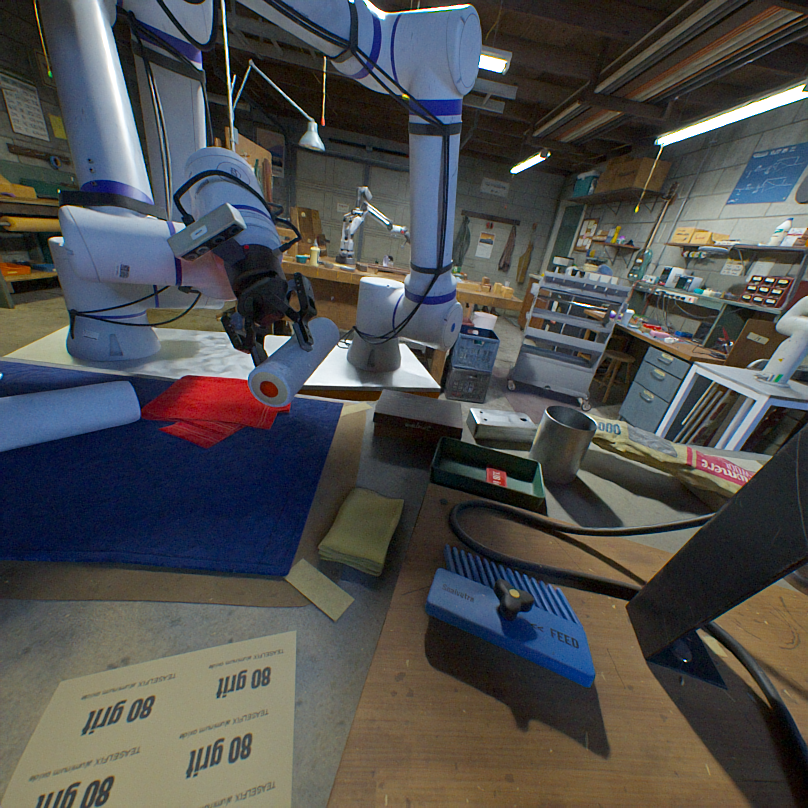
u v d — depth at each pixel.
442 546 0.350
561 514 0.453
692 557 0.270
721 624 0.326
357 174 5.903
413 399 0.600
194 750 0.211
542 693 0.249
